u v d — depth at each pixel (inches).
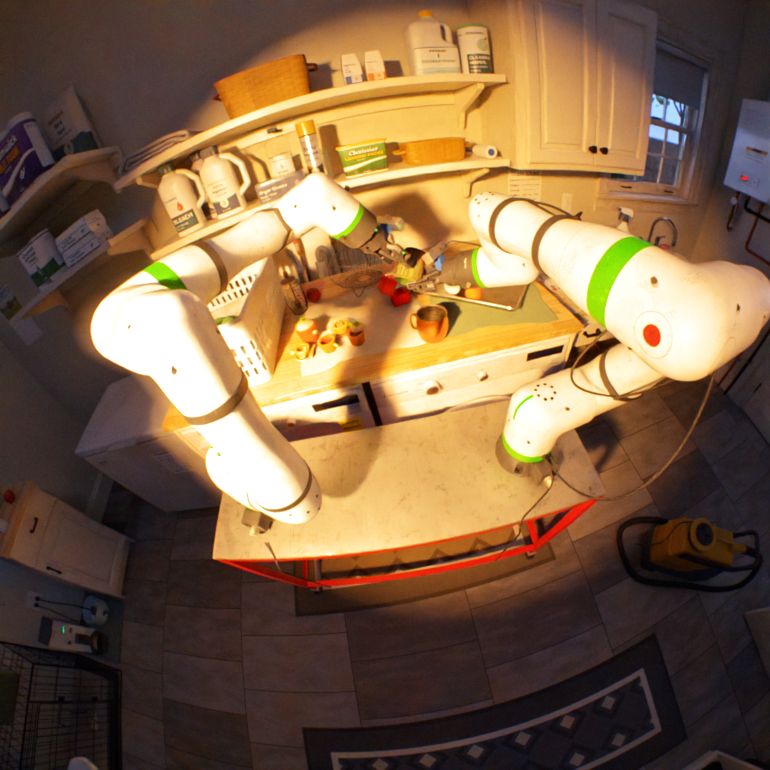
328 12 22.02
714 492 43.43
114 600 49.34
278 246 23.26
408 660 40.19
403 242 53.33
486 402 39.57
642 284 8.83
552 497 25.60
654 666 26.79
